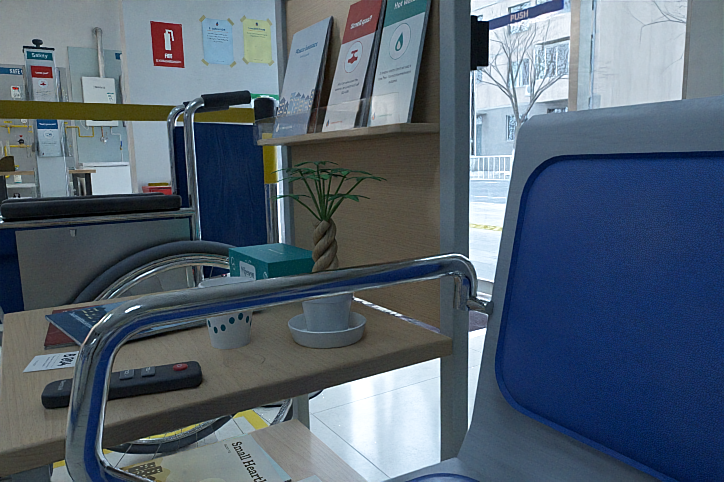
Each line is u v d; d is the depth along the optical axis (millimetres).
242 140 1342
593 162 550
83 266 1135
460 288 684
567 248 553
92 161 6593
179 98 3668
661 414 460
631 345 486
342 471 1026
